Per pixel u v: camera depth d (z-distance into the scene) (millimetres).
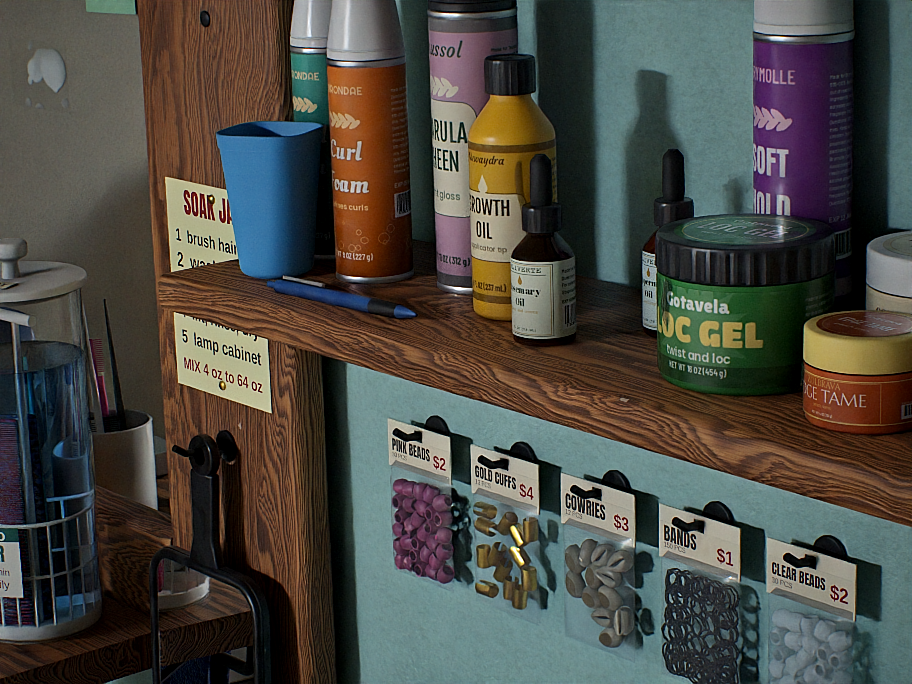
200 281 1594
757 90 1347
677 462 1545
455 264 1530
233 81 1776
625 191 1536
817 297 1274
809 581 1445
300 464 1807
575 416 1309
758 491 1492
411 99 1690
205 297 1578
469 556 1737
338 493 1853
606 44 1524
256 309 1534
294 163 1562
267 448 1833
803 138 1334
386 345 1432
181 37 1819
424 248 1673
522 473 1640
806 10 1316
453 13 1486
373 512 1821
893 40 1341
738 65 1437
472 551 1733
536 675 1702
